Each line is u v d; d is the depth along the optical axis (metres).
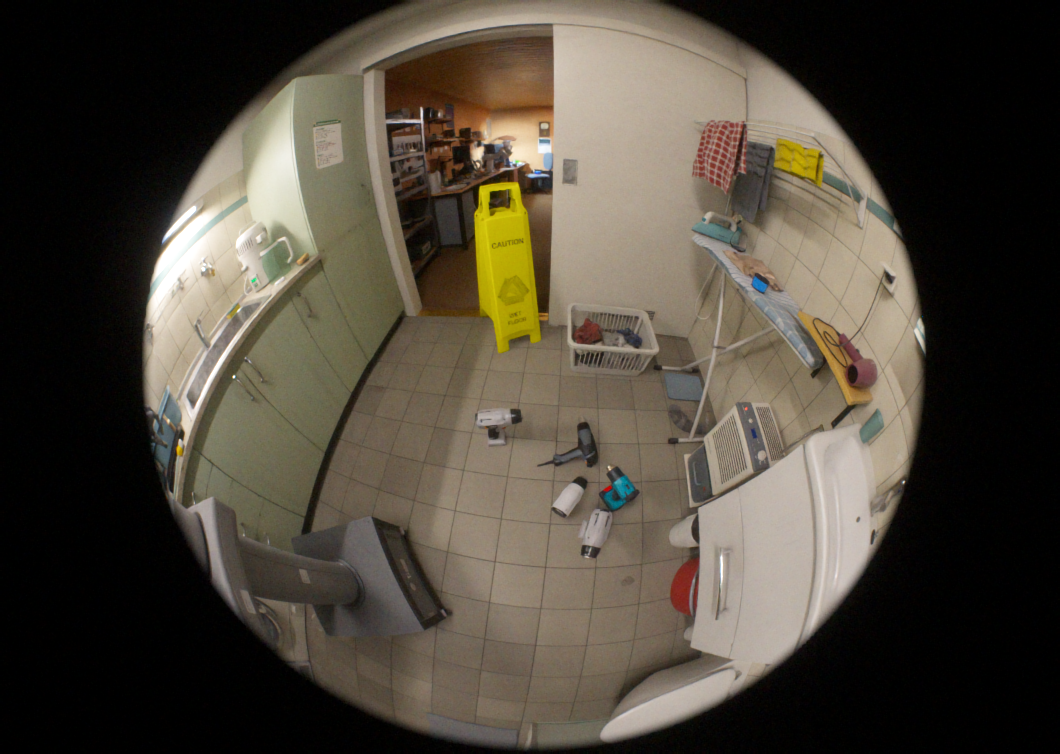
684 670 0.220
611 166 0.948
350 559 0.536
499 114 3.905
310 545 0.519
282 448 0.697
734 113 0.468
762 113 0.319
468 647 0.521
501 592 0.734
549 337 1.695
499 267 1.283
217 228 0.322
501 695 0.311
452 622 0.608
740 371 1.052
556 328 1.754
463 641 0.542
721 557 0.400
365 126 0.739
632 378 1.467
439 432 1.241
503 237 1.196
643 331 1.480
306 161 0.509
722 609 0.296
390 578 0.525
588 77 0.567
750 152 0.511
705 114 0.560
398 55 0.361
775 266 0.719
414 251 2.220
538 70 1.455
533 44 0.766
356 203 0.993
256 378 0.576
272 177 0.449
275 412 0.680
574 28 0.292
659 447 1.169
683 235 1.153
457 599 0.694
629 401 1.361
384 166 1.025
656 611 0.610
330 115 0.449
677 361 1.555
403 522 0.913
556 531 0.927
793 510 0.257
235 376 0.455
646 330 1.440
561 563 0.827
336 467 1.047
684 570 0.681
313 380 0.943
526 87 2.201
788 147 0.234
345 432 1.197
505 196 3.926
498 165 3.670
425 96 1.632
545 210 3.815
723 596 0.329
